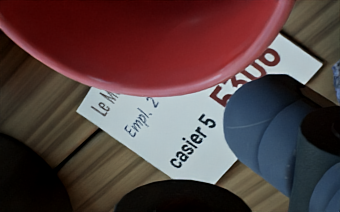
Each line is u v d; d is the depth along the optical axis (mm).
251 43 254
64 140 446
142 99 408
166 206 96
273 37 249
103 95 416
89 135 439
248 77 379
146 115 413
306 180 131
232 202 98
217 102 393
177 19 299
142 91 278
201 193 100
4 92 443
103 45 292
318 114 135
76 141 443
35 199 444
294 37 363
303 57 363
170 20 299
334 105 140
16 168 445
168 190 100
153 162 428
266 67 373
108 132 428
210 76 265
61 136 445
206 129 404
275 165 136
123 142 428
